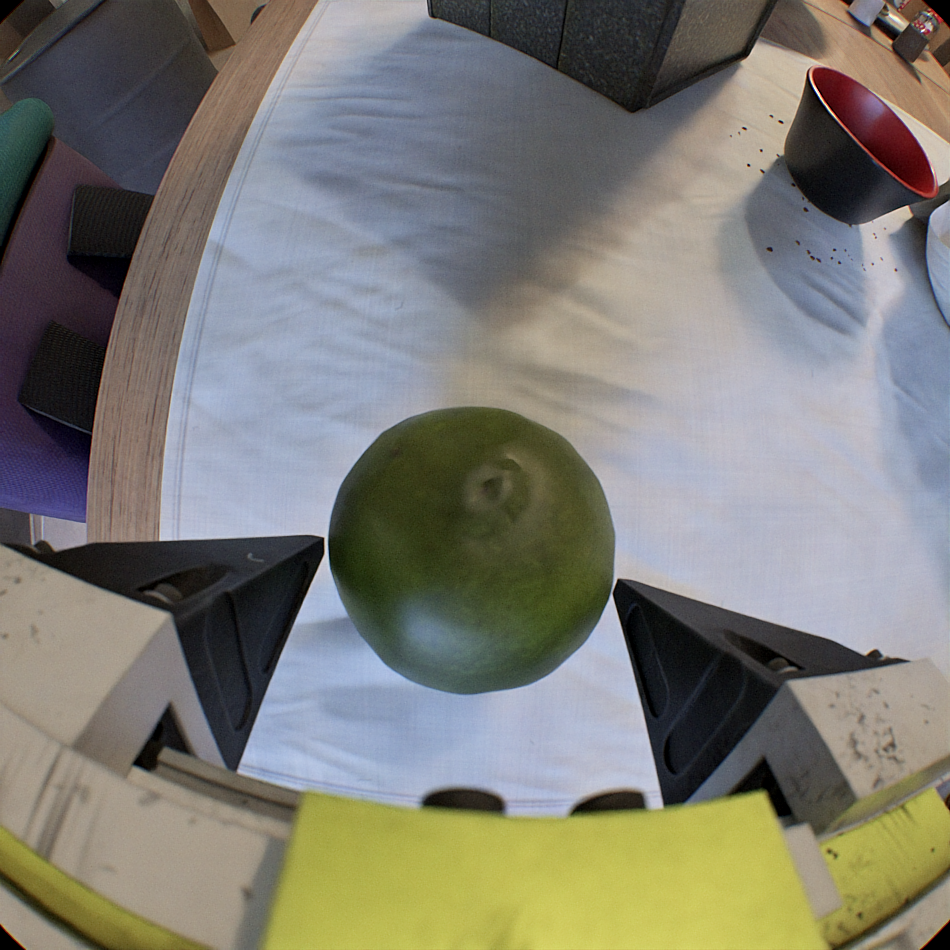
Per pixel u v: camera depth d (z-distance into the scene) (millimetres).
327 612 149
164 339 161
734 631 70
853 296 155
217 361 158
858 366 152
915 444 147
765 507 148
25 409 144
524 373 154
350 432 154
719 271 156
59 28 270
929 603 140
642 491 150
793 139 138
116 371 161
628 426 152
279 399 156
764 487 148
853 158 108
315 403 155
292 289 160
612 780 140
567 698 144
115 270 204
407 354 156
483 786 141
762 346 153
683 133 164
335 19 180
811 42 179
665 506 149
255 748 144
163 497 154
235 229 164
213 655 52
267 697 146
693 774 56
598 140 164
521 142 164
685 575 147
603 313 156
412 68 171
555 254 158
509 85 168
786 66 172
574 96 167
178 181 171
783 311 154
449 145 165
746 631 70
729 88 168
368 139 166
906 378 150
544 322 156
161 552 64
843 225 158
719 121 165
